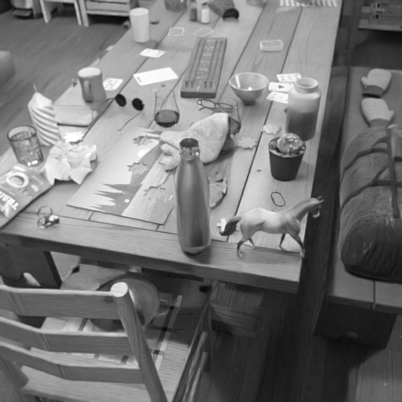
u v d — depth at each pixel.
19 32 4.180
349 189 1.527
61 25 4.286
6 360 1.131
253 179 1.340
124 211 1.241
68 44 3.977
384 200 1.389
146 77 1.804
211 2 2.307
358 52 3.785
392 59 3.685
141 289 1.369
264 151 1.439
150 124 1.566
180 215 1.047
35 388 1.229
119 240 1.171
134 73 1.833
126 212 1.238
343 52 3.789
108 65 1.884
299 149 1.277
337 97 3.264
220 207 1.256
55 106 1.630
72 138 1.496
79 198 1.282
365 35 4.029
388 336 1.786
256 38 2.059
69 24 4.301
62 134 1.523
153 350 1.305
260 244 1.154
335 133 2.938
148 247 1.152
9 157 1.435
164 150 1.380
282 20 2.205
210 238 1.121
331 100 3.235
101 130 1.538
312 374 1.761
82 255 1.186
